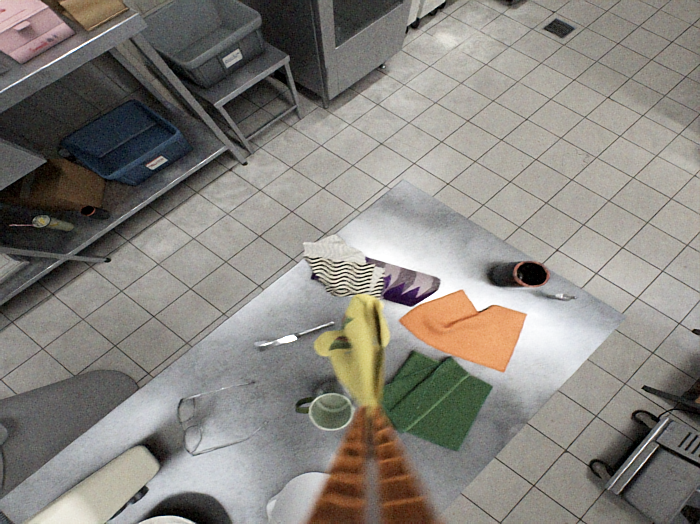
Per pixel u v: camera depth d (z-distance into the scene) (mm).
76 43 700
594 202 1567
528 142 1651
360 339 245
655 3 1891
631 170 1613
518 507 1242
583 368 1372
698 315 1431
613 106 1709
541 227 1534
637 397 1344
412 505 85
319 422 447
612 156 1632
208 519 477
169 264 1481
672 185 1592
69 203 1182
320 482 473
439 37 1820
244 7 1087
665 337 1406
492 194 1576
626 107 1709
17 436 863
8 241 1261
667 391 1350
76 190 1178
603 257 1497
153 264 1481
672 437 1138
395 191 613
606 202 1568
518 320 551
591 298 563
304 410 453
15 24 627
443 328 528
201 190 1576
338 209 1554
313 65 1348
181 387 523
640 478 1102
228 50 1103
